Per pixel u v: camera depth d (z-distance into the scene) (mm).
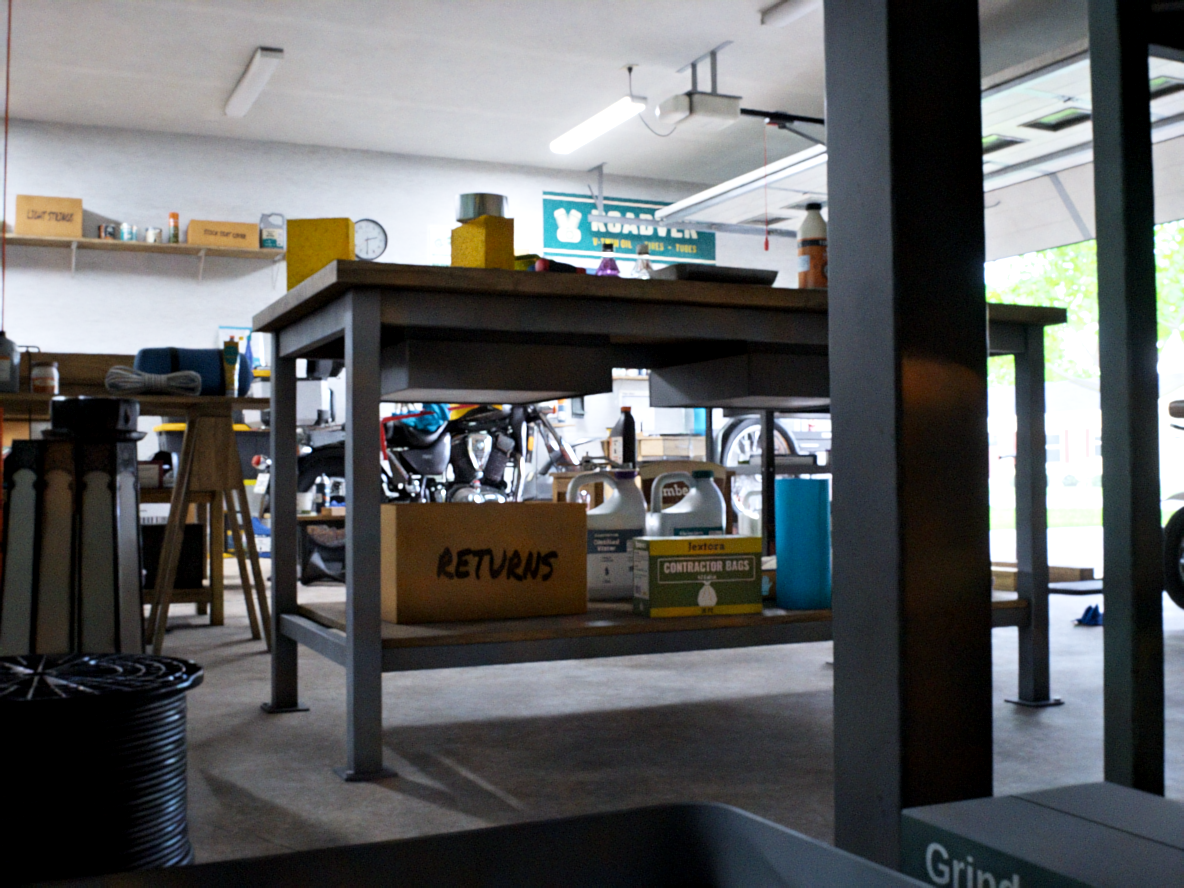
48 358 4195
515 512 2507
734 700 2870
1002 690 2952
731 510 4572
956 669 535
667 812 475
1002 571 5523
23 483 2243
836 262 566
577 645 2326
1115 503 710
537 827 452
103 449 2295
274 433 2779
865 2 547
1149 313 709
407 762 2259
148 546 4360
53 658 1418
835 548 566
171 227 8492
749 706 2792
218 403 3689
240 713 2739
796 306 2489
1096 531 11129
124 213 8491
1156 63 6105
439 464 7204
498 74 7497
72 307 8339
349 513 2171
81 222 8113
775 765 2213
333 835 1790
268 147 8900
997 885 379
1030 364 2776
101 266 8422
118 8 6331
